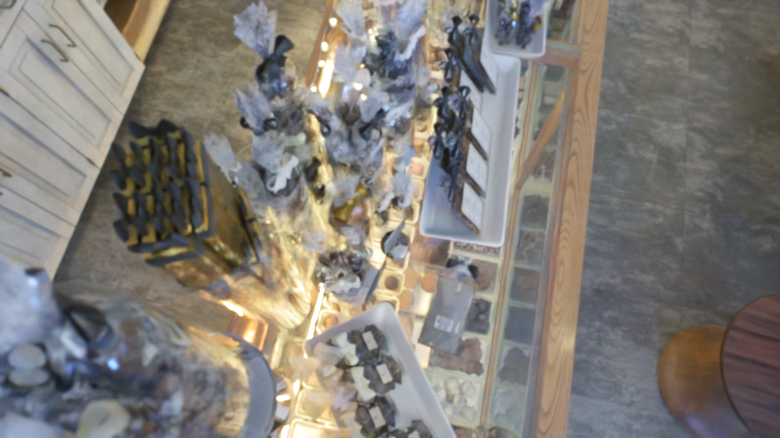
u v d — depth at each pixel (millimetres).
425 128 1382
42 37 1686
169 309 2001
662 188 2148
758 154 2196
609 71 2336
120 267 2057
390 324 968
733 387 1456
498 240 1006
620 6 2454
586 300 1999
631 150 2207
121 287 2030
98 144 2067
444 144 959
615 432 1844
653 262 2046
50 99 1780
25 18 1608
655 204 2126
